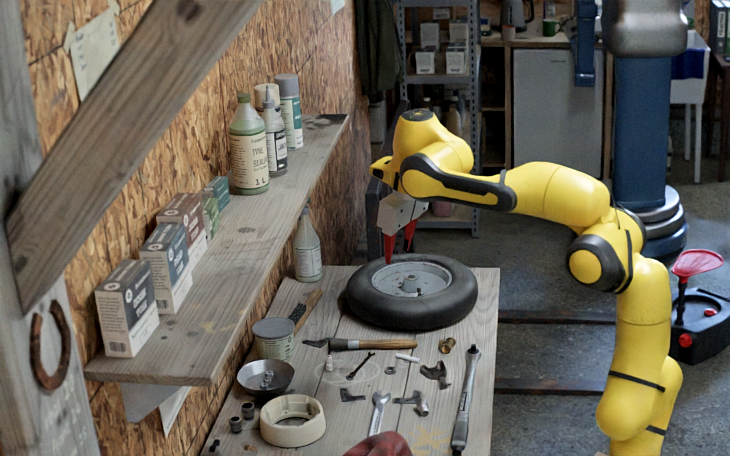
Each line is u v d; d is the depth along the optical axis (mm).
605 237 1888
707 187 6003
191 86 1214
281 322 2723
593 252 1863
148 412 1905
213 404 2502
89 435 1608
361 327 2846
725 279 4872
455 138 2113
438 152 2064
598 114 5964
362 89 4817
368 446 2199
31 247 1328
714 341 4172
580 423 3846
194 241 2081
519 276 5050
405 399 2487
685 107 6313
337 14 4162
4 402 1388
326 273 3178
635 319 1908
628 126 4884
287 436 2316
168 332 1833
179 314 1896
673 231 5070
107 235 1839
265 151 2427
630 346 1934
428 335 2783
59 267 1340
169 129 2168
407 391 2528
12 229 1321
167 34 1179
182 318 1880
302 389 2564
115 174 1264
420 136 2111
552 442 3746
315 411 2402
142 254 1856
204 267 2082
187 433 2298
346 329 2841
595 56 5826
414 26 5787
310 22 3621
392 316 2773
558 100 5969
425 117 2106
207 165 2443
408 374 2605
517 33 6035
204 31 1171
